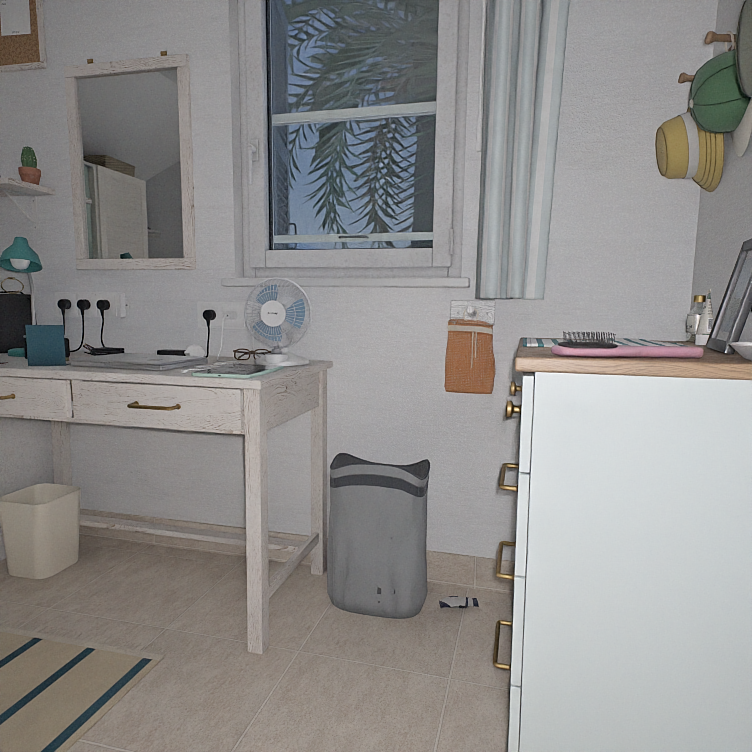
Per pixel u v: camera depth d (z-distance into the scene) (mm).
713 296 1440
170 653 1529
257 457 1461
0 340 2045
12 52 2111
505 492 1839
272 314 1703
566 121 1666
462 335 1816
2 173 2202
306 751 1201
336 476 1730
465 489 1872
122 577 1948
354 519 1708
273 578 1625
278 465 2042
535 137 1575
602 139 1647
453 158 1793
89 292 2126
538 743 975
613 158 1645
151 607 1758
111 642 1574
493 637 1617
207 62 1933
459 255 1843
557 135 1547
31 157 2063
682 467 865
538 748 976
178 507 2173
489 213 1574
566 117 1665
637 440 877
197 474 2134
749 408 832
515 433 1808
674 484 870
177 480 2160
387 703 1346
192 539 2159
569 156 1674
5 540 1935
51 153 2135
